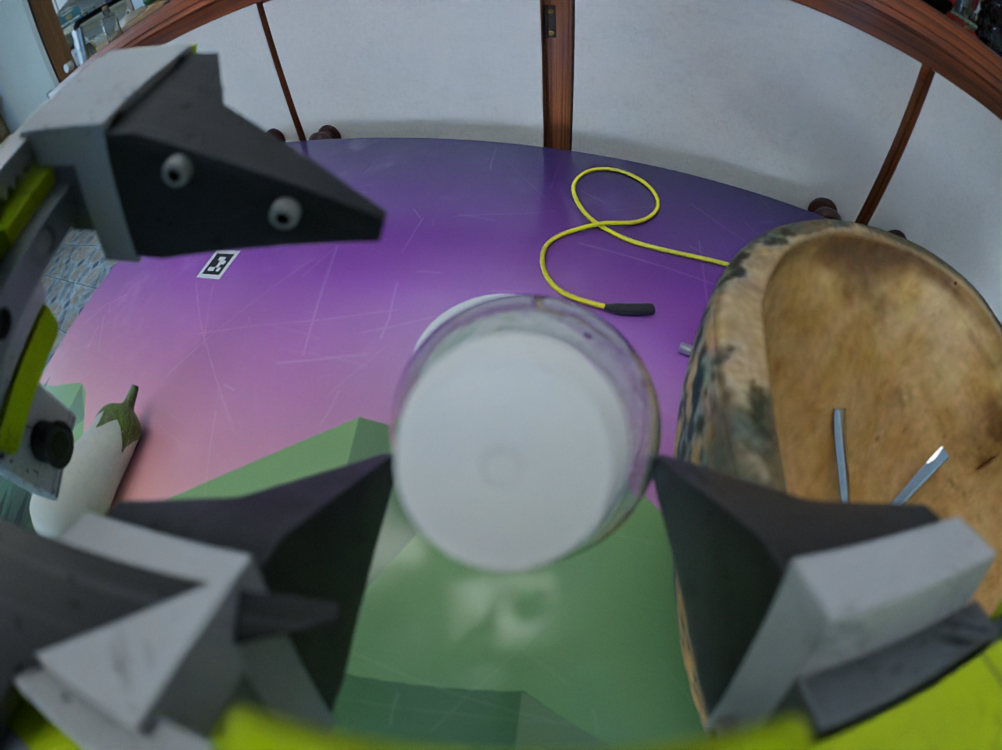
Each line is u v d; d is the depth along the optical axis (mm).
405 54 508
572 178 464
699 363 167
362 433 315
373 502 91
